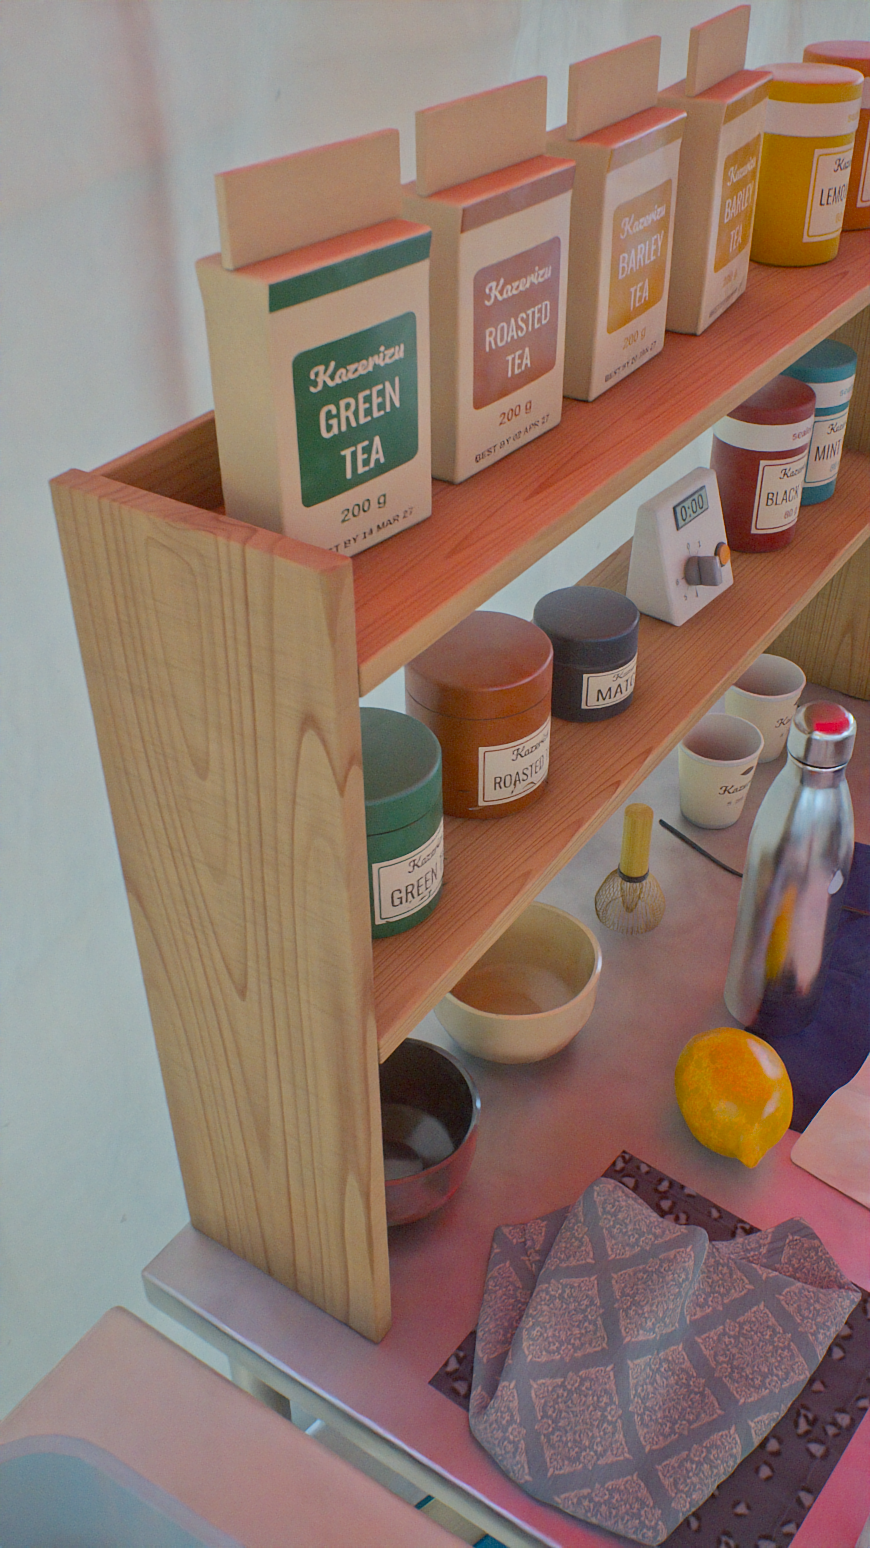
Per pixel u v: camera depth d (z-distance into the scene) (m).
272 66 0.897
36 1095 0.969
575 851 0.828
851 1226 0.896
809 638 1.370
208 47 0.798
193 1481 0.771
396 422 0.613
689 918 1.128
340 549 0.623
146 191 0.796
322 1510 0.758
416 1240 0.894
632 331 0.780
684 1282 0.818
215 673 0.589
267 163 0.529
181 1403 0.808
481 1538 1.067
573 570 1.468
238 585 0.552
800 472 1.063
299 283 0.539
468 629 0.824
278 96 0.917
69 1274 1.107
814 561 1.080
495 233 0.636
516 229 0.647
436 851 0.749
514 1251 0.877
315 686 0.557
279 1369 0.827
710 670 0.959
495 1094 0.988
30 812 0.891
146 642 0.606
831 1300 0.832
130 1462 0.780
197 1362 0.829
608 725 0.909
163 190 0.807
